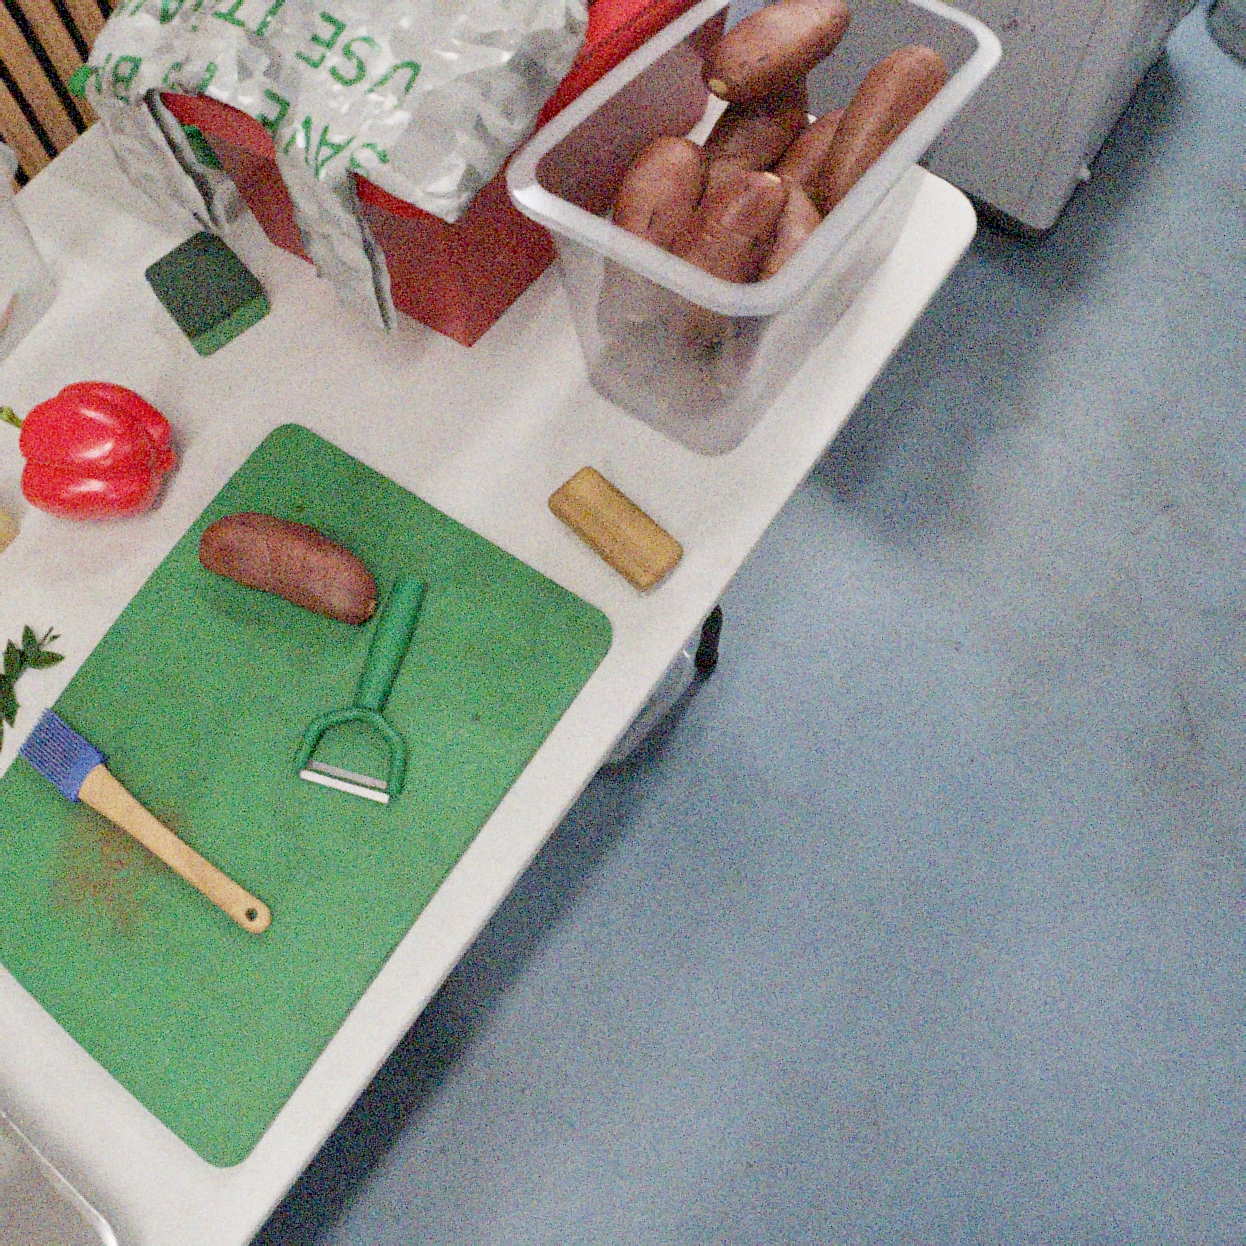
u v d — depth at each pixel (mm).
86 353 719
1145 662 1396
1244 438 1526
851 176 569
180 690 612
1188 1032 1218
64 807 587
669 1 543
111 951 558
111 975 553
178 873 573
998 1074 1215
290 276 734
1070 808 1329
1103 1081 1203
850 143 563
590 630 619
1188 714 1368
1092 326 1600
